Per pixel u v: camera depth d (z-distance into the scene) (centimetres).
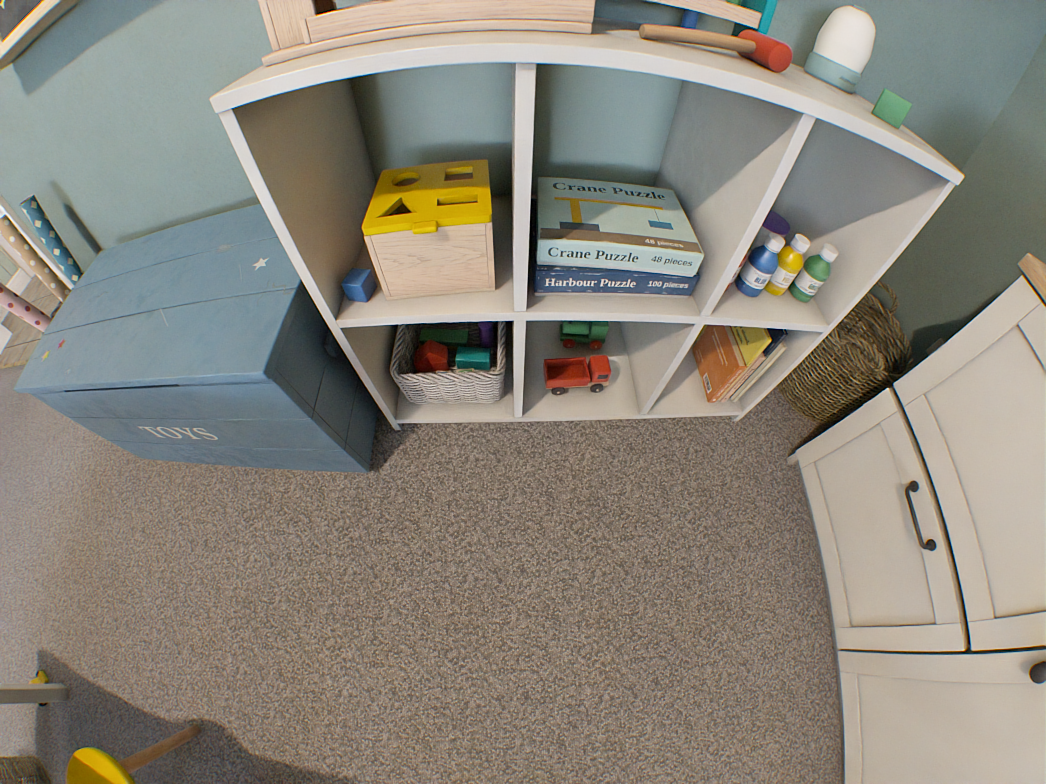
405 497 79.5
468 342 93.8
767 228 58.4
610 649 64.4
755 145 34.0
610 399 86.6
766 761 48.8
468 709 57.8
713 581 70.8
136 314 45.9
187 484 76.8
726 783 47.4
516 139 30.6
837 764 45.1
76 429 81.5
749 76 23.2
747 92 24.2
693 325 56.5
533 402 85.7
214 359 40.9
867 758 36.6
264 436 60.5
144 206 57.2
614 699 59.0
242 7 31.0
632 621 67.2
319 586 68.3
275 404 49.7
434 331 88.5
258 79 21.8
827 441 67.6
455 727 55.7
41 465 72.8
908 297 74.4
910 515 44.4
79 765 19.3
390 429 87.6
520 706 58.5
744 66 26.5
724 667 61.1
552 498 80.5
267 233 54.7
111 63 28.5
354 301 53.9
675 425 89.8
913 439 45.7
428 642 64.4
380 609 67.1
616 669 62.2
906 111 24.5
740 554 73.5
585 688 60.4
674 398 87.1
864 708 42.7
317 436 60.5
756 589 69.3
